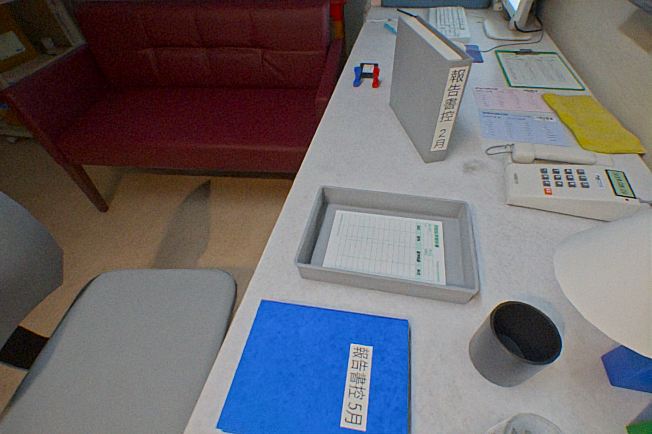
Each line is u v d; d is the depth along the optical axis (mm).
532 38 1289
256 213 1655
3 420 644
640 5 745
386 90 1013
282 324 460
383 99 972
